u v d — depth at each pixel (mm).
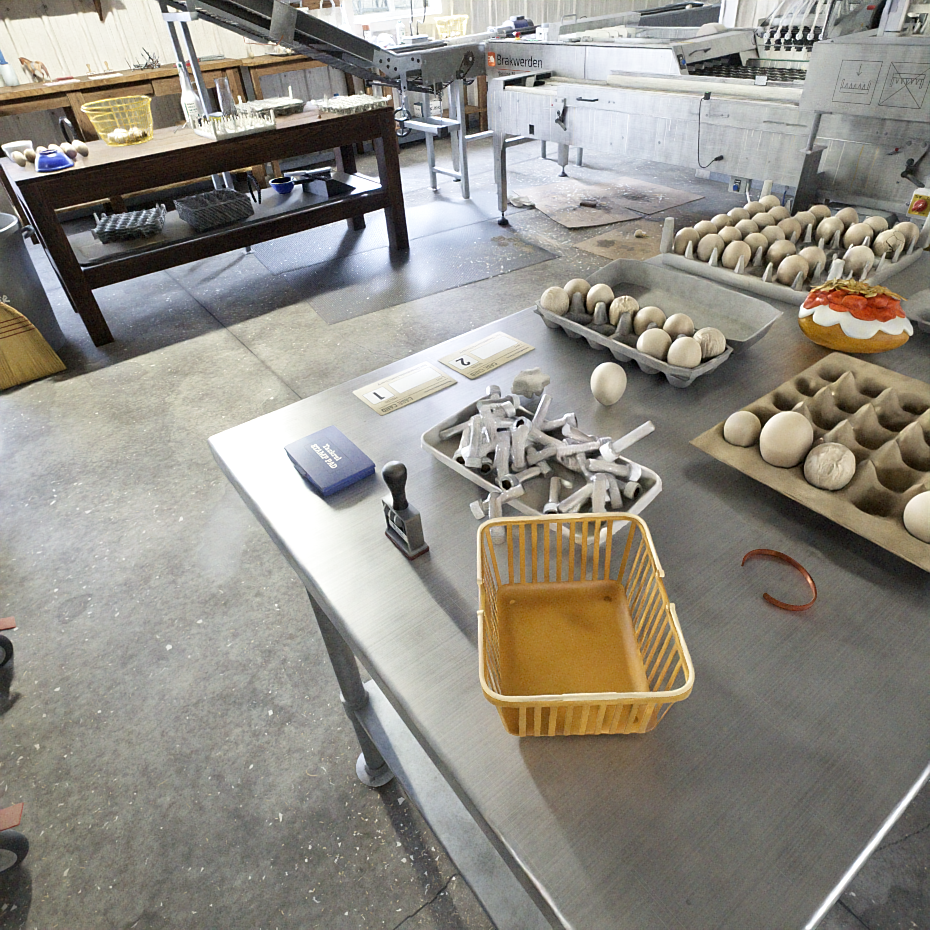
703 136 2675
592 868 392
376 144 3447
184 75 3167
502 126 3627
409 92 5991
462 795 446
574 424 709
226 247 3166
